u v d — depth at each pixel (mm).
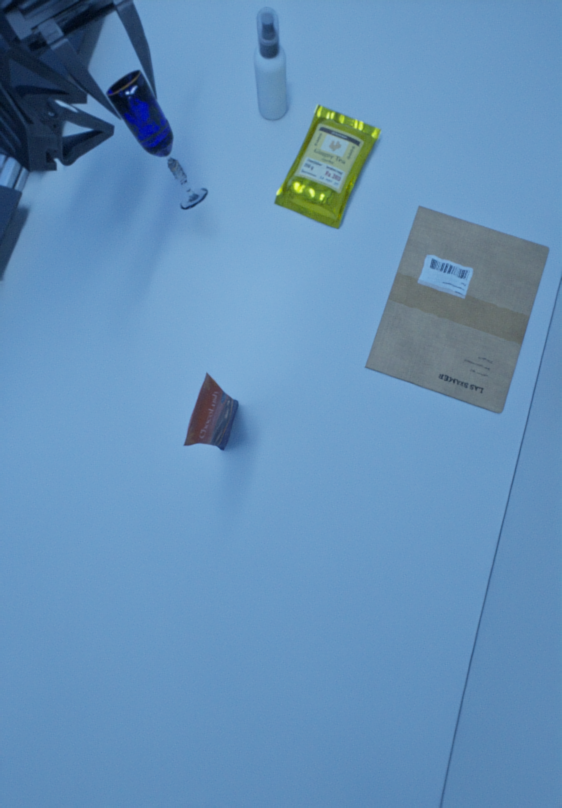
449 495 575
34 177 638
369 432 586
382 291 613
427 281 611
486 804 449
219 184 636
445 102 653
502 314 604
